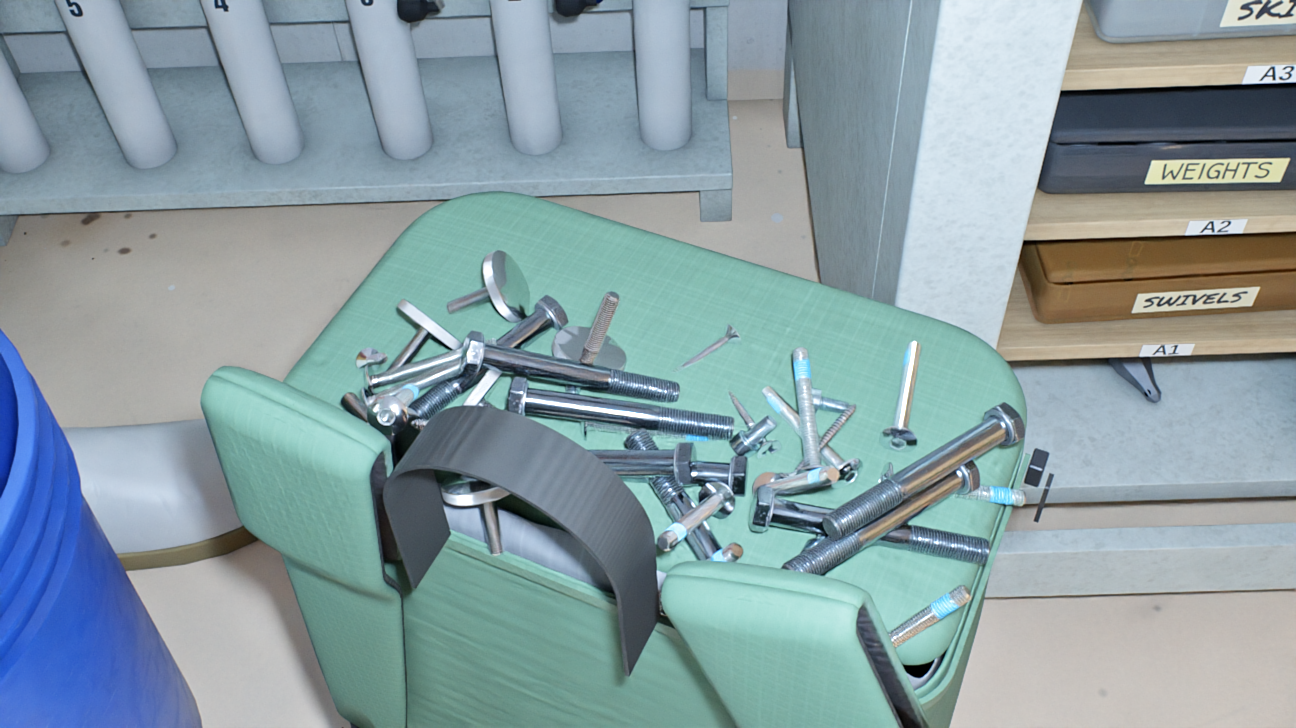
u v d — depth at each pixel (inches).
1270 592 39.57
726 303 21.25
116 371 46.67
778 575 15.52
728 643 15.93
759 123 53.92
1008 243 26.32
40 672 27.72
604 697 21.54
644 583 17.06
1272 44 24.84
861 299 21.39
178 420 45.18
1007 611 39.48
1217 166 27.32
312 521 18.73
